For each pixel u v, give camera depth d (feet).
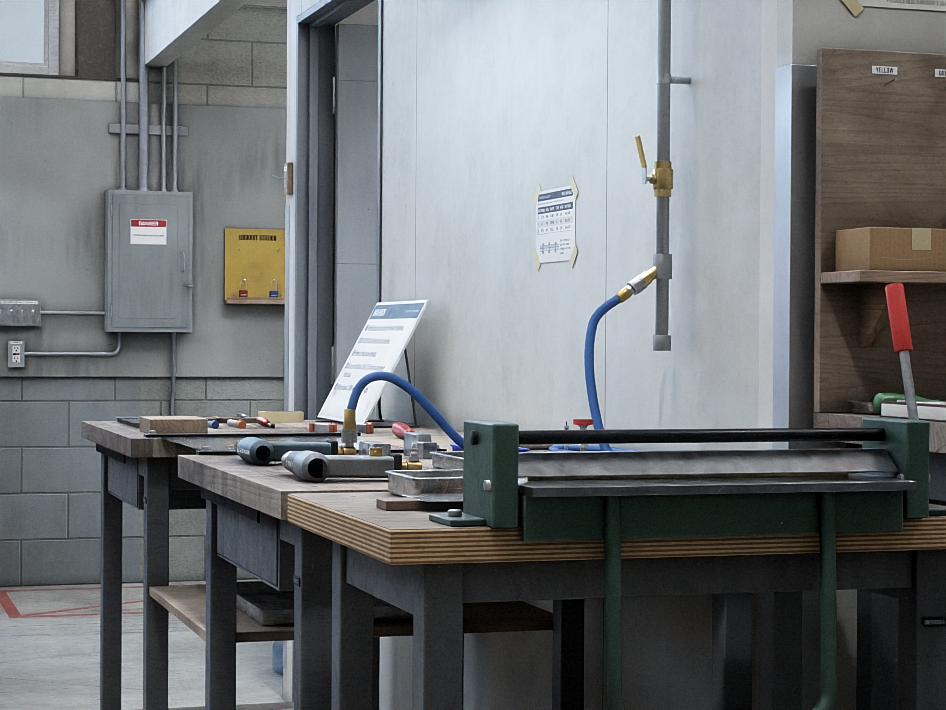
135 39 29.603
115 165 28.987
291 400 19.613
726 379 10.080
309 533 8.825
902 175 9.427
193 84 29.377
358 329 19.339
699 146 10.405
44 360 28.711
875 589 8.059
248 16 29.613
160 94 29.232
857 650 9.284
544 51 12.678
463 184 14.294
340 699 8.285
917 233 9.060
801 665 8.925
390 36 16.182
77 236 28.833
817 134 9.333
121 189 28.903
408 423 15.491
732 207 10.020
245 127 29.558
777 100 9.533
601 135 11.732
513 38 13.256
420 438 11.035
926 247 9.075
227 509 10.613
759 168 9.730
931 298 9.481
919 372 9.465
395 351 14.701
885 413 8.792
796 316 9.416
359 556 8.075
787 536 7.388
